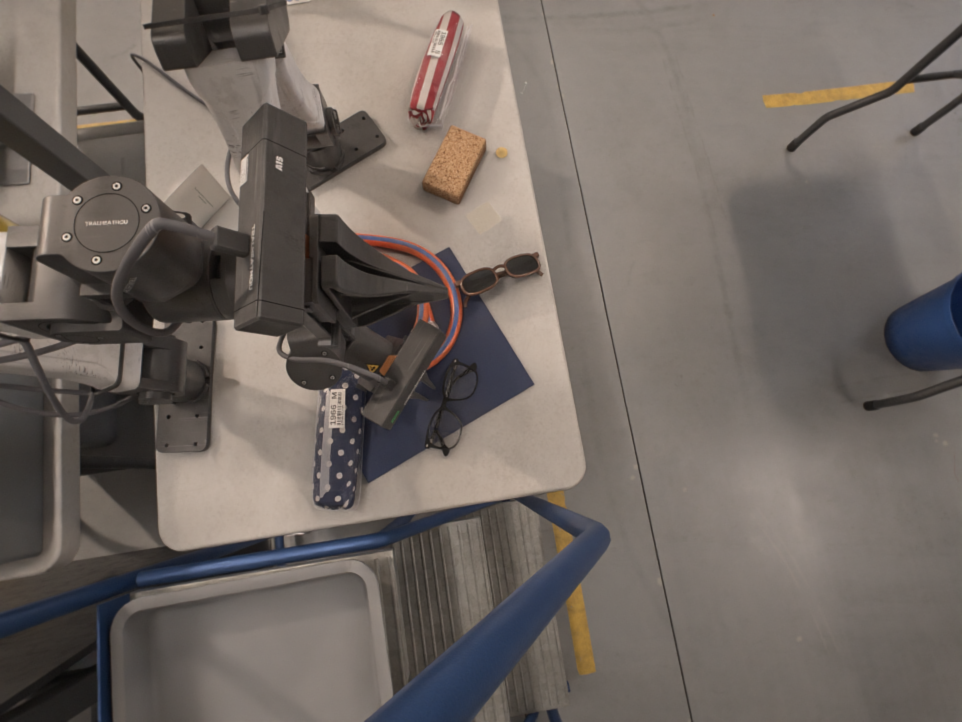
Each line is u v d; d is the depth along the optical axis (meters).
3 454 0.669
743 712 1.371
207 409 0.744
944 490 1.500
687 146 1.694
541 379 0.777
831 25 1.803
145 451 1.458
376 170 0.836
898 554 1.462
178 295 0.349
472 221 0.824
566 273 1.597
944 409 1.547
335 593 0.698
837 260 1.631
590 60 1.747
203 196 0.766
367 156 0.839
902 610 1.433
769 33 1.789
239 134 0.453
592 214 1.638
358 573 0.661
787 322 1.586
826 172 1.690
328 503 0.679
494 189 0.836
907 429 1.532
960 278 1.426
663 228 1.635
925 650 1.414
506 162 0.846
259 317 0.262
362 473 0.743
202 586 0.653
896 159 1.707
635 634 1.401
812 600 1.431
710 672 1.388
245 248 0.274
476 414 0.760
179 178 0.824
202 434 0.737
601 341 1.558
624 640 1.397
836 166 1.696
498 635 0.232
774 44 1.781
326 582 0.700
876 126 1.729
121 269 0.269
